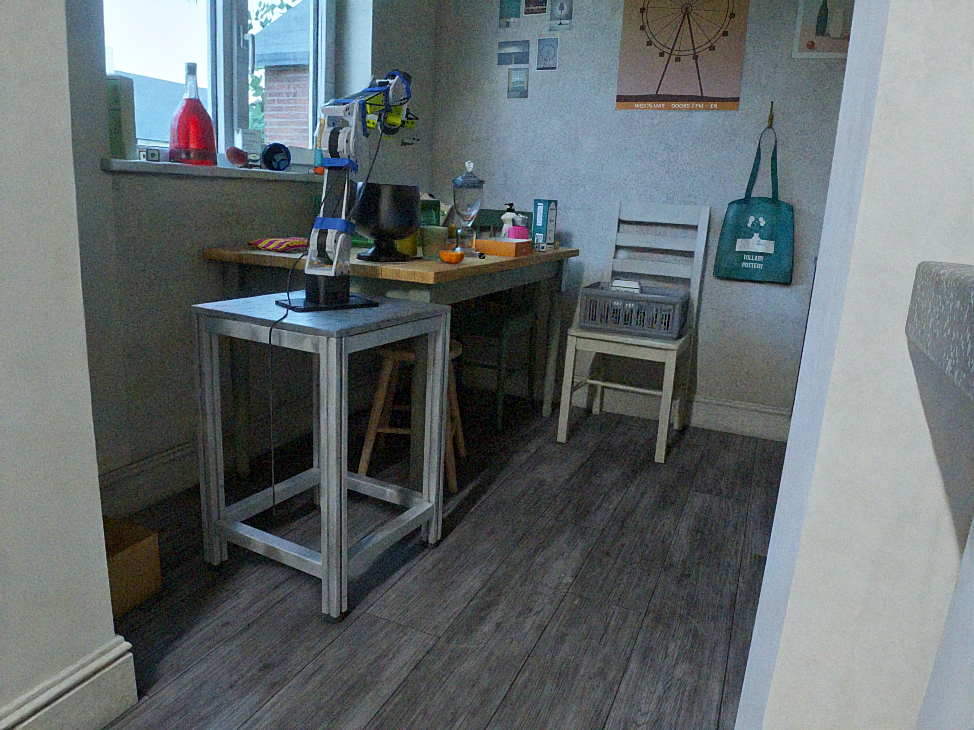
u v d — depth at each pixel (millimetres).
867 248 329
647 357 2486
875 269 329
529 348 3102
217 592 1556
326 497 1404
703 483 2351
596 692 1305
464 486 2222
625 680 1343
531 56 2950
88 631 1105
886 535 350
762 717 408
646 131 2818
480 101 3083
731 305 2816
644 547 1884
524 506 2101
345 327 1346
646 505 2153
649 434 2832
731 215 2711
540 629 1494
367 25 2639
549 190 3035
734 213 2702
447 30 3080
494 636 1461
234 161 2096
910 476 340
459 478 2283
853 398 345
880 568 355
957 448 329
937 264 290
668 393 2465
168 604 1497
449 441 2157
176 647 1357
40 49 899
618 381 3077
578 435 2773
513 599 1604
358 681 1299
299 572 1663
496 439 2674
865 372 340
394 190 1767
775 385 2806
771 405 2828
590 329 2597
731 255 2735
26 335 944
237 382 2093
